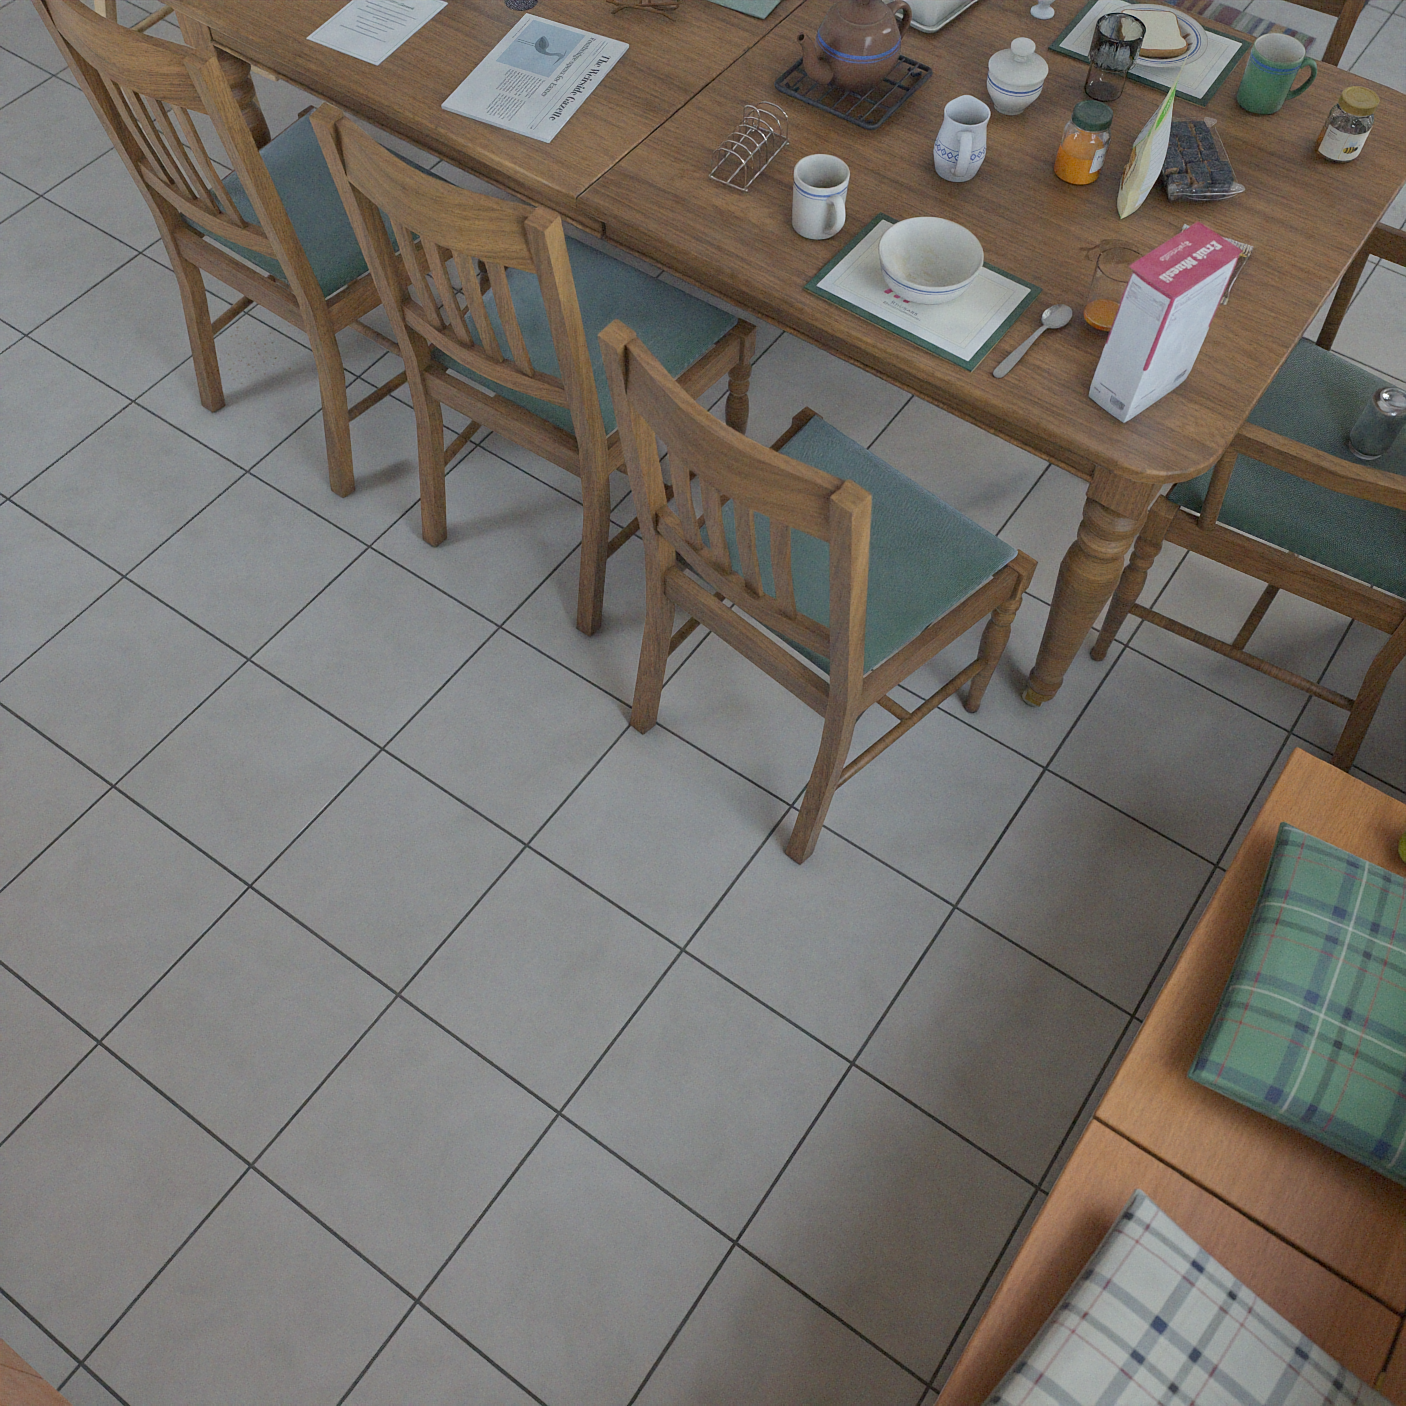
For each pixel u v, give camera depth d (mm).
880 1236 2109
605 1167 2155
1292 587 2290
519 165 2248
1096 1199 1705
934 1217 2125
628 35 2441
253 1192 2125
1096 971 2341
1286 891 1830
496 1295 2054
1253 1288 1654
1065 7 2511
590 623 2650
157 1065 2225
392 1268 2071
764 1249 2095
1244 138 2321
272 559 2768
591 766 2532
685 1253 2090
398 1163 2152
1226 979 1859
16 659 2630
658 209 2197
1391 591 2222
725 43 2434
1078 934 2376
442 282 2117
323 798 2486
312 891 2390
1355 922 1790
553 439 2368
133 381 3017
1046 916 2393
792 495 1672
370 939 2346
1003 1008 2303
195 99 2108
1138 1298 1552
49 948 2326
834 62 2280
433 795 2494
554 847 2443
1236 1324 1538
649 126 2307
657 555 2178
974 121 2219
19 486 2854
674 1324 2038
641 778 2520
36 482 2861
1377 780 2549
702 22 2465
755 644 2156
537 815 2476
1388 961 1757
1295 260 2162
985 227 2190
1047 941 2368
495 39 2426
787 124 2257
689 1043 2261
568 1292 2058
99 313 3125
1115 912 2399
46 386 3003
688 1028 2275
